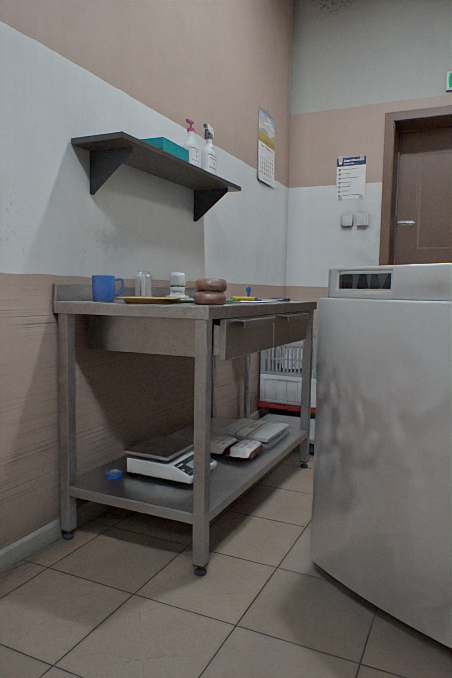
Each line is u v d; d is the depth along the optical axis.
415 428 1.321
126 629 1.386
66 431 1.831
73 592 1.550
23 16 1.625
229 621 1.428
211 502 1.730
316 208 3.911
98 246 2.008
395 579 1.388
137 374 2.292
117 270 2.124
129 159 2.040
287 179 3.954
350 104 3.752
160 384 2.469
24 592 1.546
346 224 3.794
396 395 1.362
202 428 1.602
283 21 3.696
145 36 2.212
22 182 1.657
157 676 1.220
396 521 1.378
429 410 1.289
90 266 1.973
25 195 1.671
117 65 2.054
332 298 1.557
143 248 2.282
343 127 3.785
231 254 3.113
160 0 2.298
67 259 1.859
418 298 1.334
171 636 1.362
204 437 1.602
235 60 3.020
